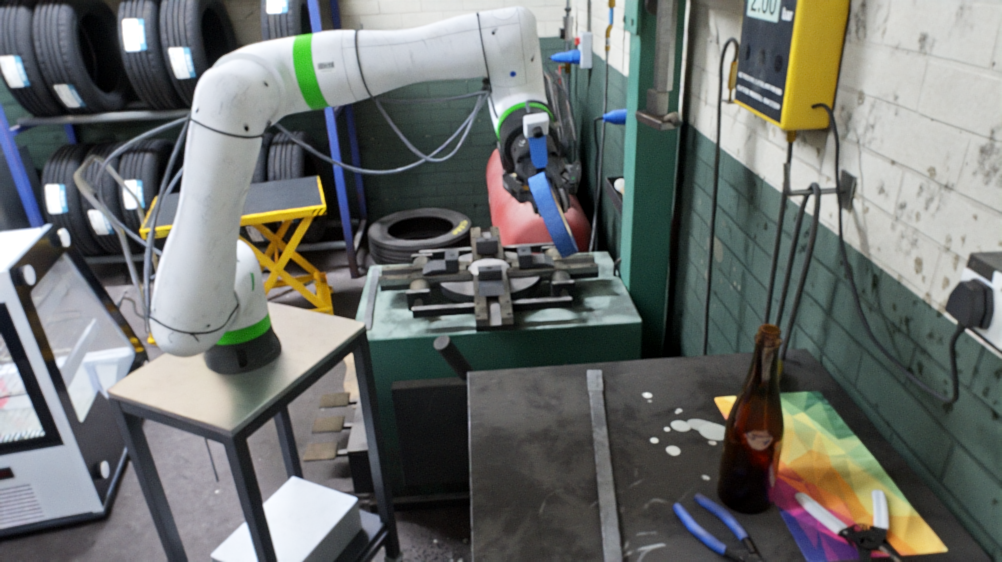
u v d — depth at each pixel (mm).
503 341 1916
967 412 866
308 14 3503
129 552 2035
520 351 1935
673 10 1445
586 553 844
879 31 998
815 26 1072
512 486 954
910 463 991
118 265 3976
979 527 857
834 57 1095
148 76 3172
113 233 3500
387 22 3715
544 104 1156
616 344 1947
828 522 861
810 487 929
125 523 2141
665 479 955
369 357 1595
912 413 979
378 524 1808
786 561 822
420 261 2149
